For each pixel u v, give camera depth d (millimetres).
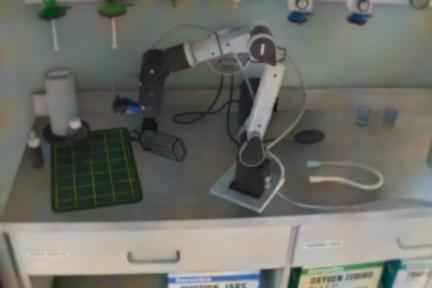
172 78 1679
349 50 1677
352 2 1470
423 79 1762
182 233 1355
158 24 1572
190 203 1372
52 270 1395
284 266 1481
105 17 1542
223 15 1575
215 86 1709
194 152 1557
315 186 1446
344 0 1559
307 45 1655
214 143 1599
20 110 1689
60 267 1391
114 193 1388
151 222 1314
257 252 1420
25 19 1517
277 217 1343
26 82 1635
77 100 1674
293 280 1667
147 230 1328
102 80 1659
